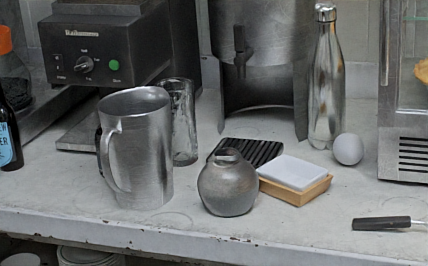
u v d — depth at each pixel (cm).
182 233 132.0
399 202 136.3
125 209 140.9
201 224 134.1
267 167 142.9
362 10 174.9
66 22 152.2
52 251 195.6
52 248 196.9
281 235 128.9
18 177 156.3
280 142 158.4
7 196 149.0
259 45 150.9
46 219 141.5
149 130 132.8
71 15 156.9
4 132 154.9
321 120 154.0
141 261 188.5
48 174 156.6
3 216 145.0
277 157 145.3
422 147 136.4
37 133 172.3
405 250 122.2
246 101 178.9
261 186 141.7
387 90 131.6
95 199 145.3
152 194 138.8
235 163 133.3
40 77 191.2
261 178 140.6
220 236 130.2
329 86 150.6
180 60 174.4
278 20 148.8
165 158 137.8
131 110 144.2
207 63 192.5
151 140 133.9
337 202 137.8
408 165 138.9
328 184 140.4
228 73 172.2
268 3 147.1
